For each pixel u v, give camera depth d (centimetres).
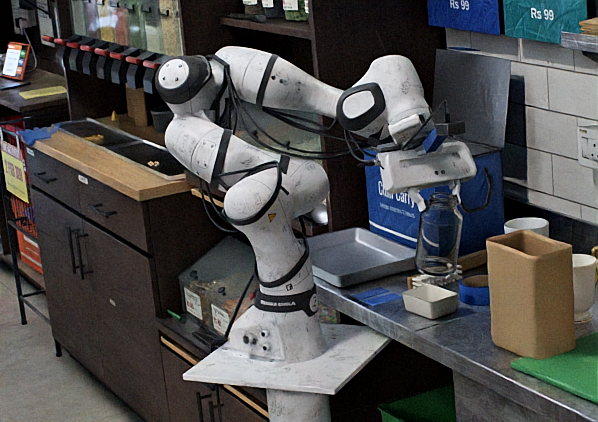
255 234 272.7
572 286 250.7
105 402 487.1
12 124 603.3
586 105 298.8
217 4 404.0
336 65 332.5
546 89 310.6
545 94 311.4
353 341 289.7
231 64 288.6
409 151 269.2
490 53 327.6
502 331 259.3
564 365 246.6
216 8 404.1
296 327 280.2
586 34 266.9
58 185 480.6
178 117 290.0
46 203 499.4
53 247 502.9
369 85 273.8
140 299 424.5
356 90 274.4
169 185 408.2
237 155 280.7
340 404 351.8
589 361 247.1
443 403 353.9
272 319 280.4
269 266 277.7
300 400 283.7
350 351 284.3
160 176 417.9
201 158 283.0
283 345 279.7
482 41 329.6
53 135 497.6
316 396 284.9
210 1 402.8
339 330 296.9
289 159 280.8
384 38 337.1
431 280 299.1
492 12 312.7
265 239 273.8
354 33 333.0
